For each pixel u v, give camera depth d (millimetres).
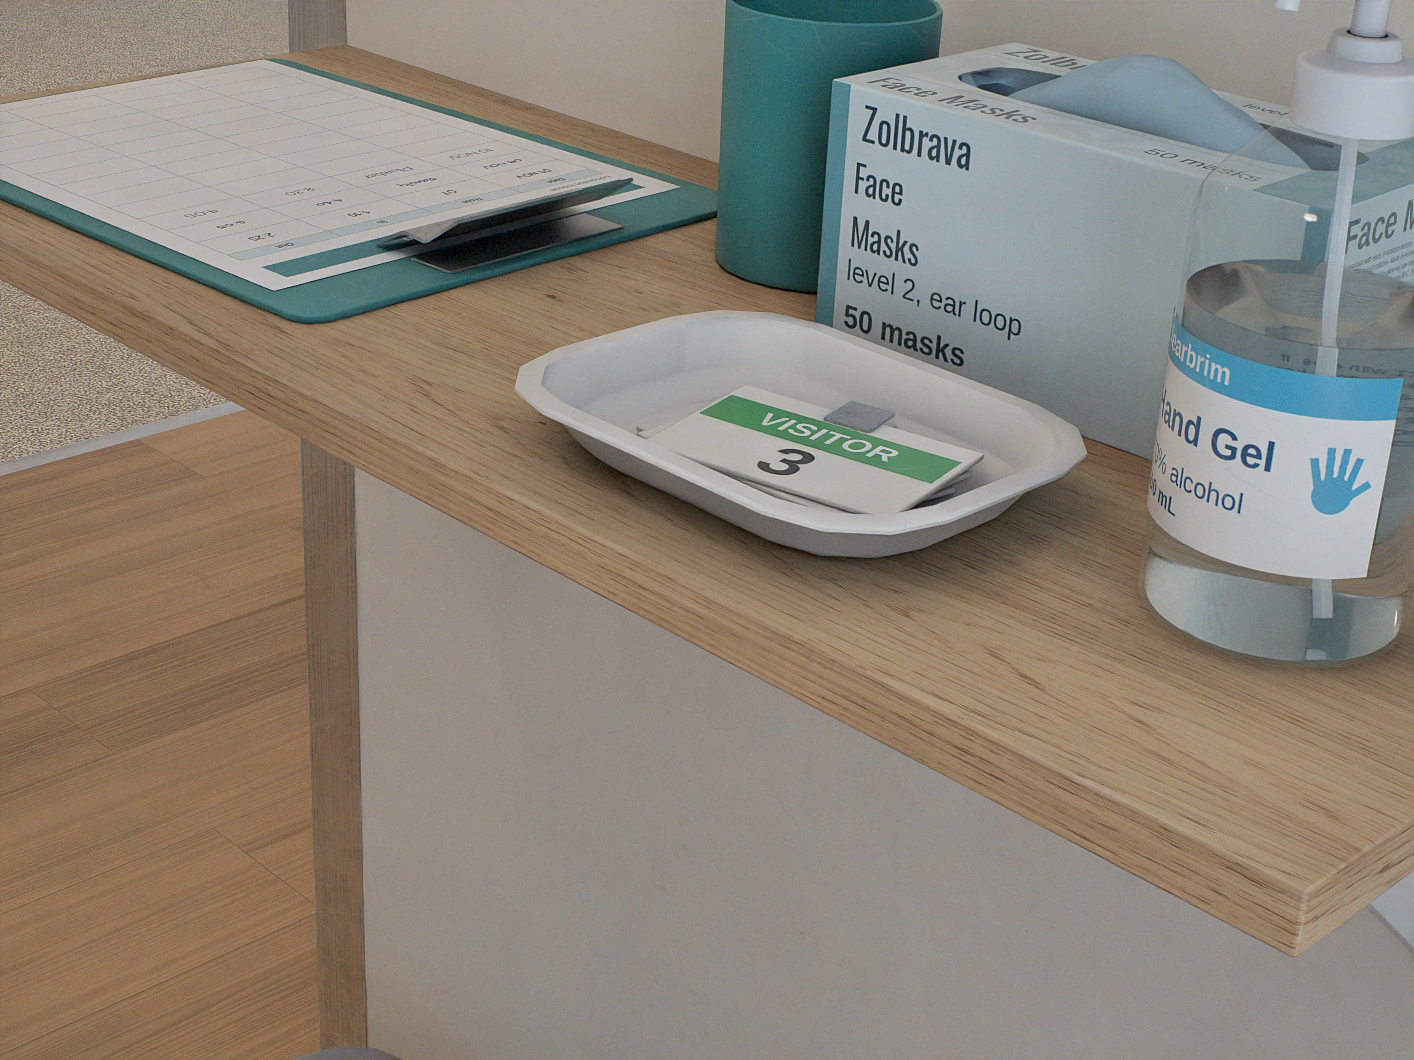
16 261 823
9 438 2964
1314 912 476
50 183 883
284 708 2347
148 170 906
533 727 1187
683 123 981
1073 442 637
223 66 1075
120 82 1050
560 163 945
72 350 3274
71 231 839
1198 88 692
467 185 908
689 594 592
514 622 1174
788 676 572
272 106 1009
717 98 962
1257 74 768
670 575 596
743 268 820
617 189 860
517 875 1237
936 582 599
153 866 2066
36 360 3230
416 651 1251
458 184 909
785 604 582
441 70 1095
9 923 1971
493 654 1196
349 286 787
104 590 2573
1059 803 515
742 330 719
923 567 607
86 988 1892
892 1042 1044
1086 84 706
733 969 1117
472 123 999
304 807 2172
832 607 582
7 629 2474
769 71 785
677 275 826
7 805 2147
